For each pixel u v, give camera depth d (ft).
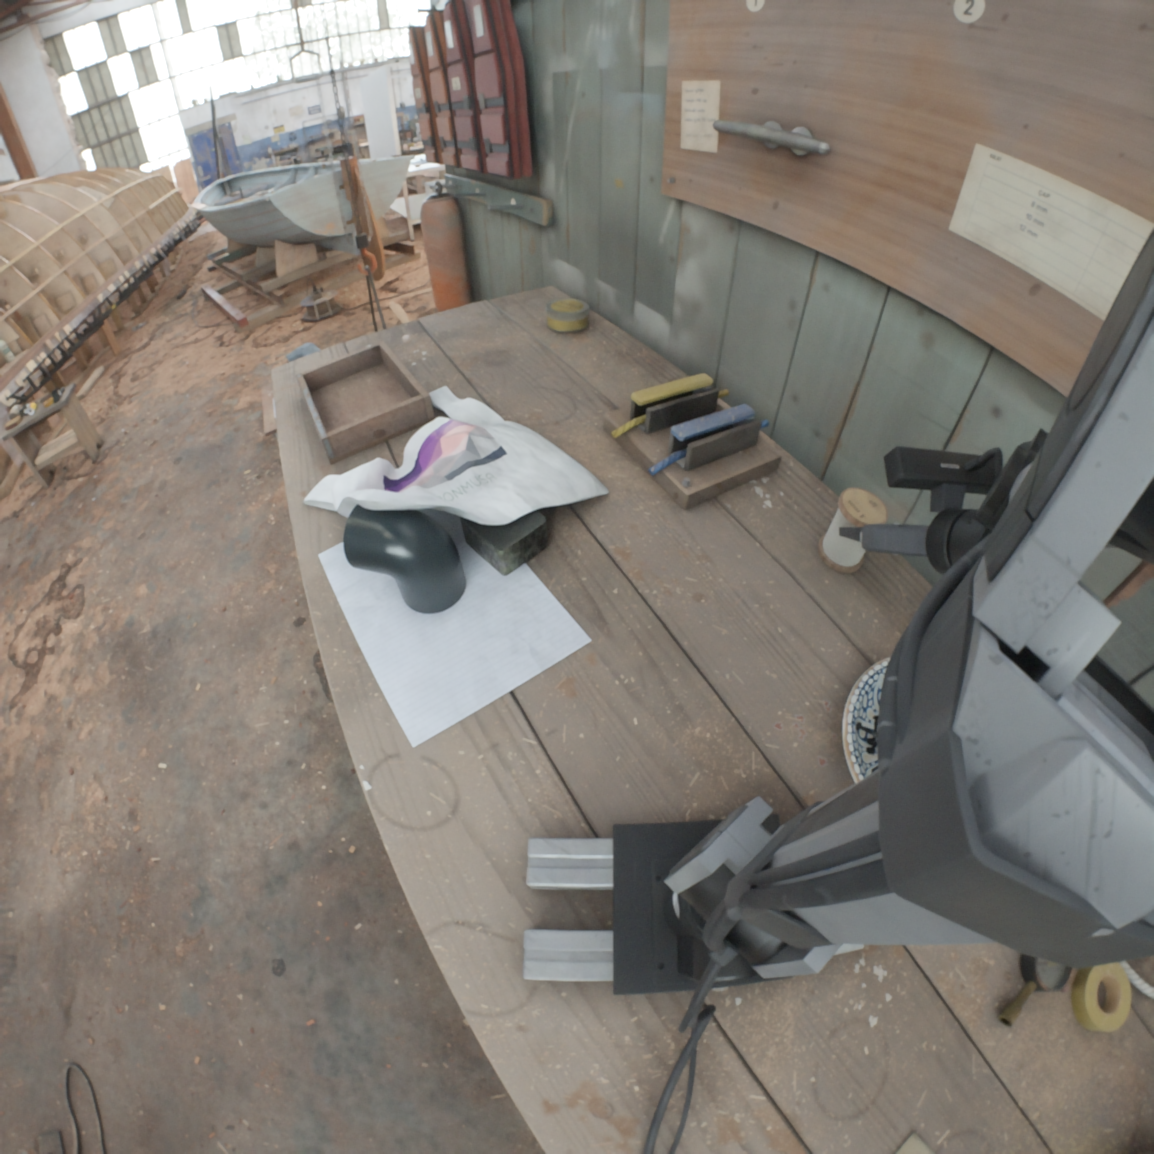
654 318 3.132
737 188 1.964
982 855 0.164
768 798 1.391
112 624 5.099
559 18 2.256
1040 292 1.056
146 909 3.072
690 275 2.645
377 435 2.462
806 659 1.690
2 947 2.434
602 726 1.568
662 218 2.600
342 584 1.931
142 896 3.142
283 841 3.686
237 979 2.838
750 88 1.564
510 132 2.996
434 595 1.763
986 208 1.075
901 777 0.241
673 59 1.776
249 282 12.365
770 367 2.453
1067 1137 0.526
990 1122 0.629
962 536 1.068
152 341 11.388
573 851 1.205
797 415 2.429
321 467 2.406
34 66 12.749
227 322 11.298
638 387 2.782
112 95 17.317
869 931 0.341
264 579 5.558
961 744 0.205
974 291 1.270
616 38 2.024
